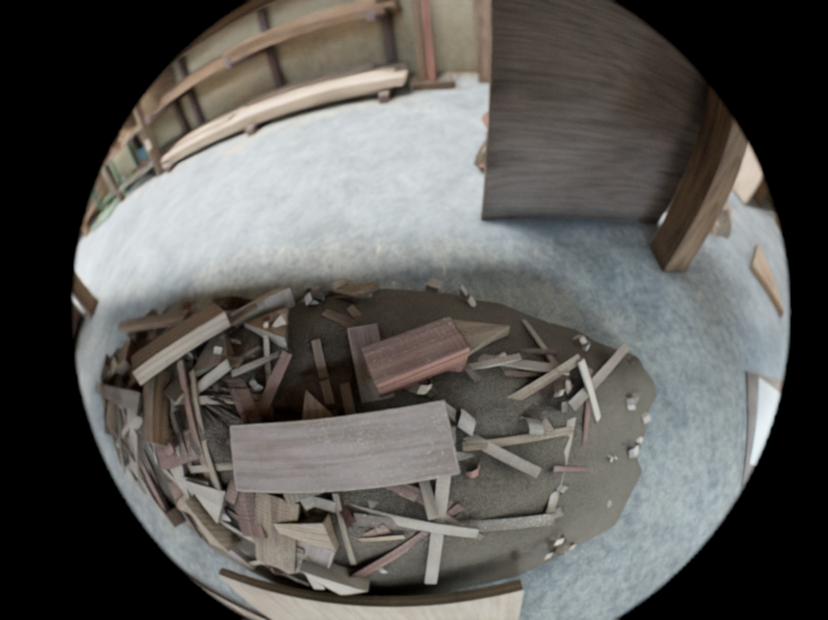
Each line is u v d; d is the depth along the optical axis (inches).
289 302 16.51
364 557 9.86
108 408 12.10
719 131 11.32
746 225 28.28
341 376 13.05
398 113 47.38
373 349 11.73
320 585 8.94
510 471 11.46
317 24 39.18
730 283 22.65
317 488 9.13
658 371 19.08
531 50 13.31
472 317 16.59
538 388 12.95
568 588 11.67
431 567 9.76
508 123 19.02
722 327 20.06
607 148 19.95
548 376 13.12
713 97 9.90
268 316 14.59
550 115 17.98
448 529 9.90
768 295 20.75
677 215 20.44
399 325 15.28
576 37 11.61
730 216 26.57
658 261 24.68
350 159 38.58
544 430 12.44
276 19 42.60
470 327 15.38
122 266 34.65
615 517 13.57
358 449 9.89
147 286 29.81
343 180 35.51
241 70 53.82
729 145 11.04
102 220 55.91
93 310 29.19
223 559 12.96
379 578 10.17
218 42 41.79
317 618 9.21
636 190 23.79
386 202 31.90
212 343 13.15
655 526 12.70
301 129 49.14
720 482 12.57
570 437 12.57
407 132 41.97
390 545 9.93
